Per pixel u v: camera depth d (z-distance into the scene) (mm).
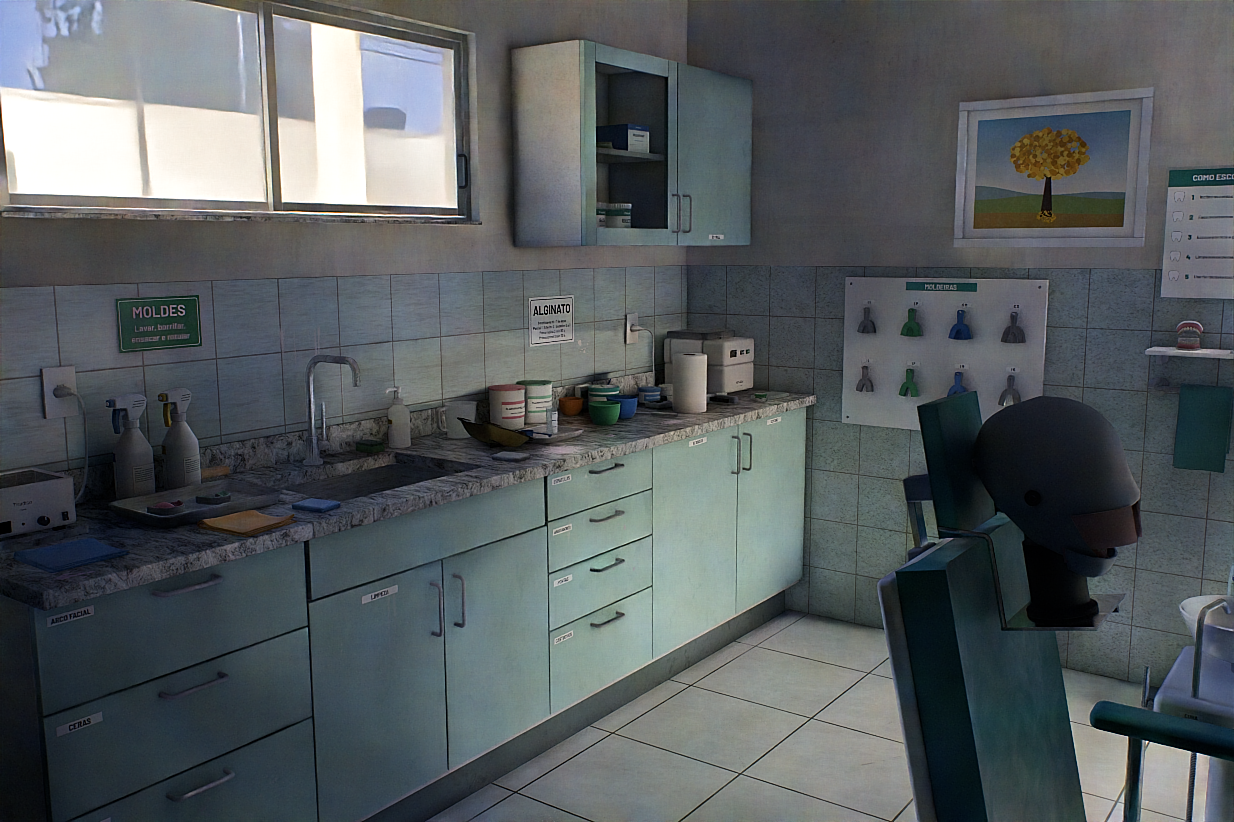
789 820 2842
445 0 3347
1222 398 3378
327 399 3099
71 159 2542
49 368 2444
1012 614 1596
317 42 3040
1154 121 3480
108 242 2551
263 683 2312
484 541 2839
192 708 2178
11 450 2405
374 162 3240
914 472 4089
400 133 3312
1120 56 3514
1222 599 1868
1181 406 3446
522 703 3022
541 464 2941
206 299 2762
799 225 4248
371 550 2526
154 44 2682
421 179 3397
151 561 2051
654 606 3528
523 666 3012
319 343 3060
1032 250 3748
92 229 2518
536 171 3577
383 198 3280
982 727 1455
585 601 3220
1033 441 1450
